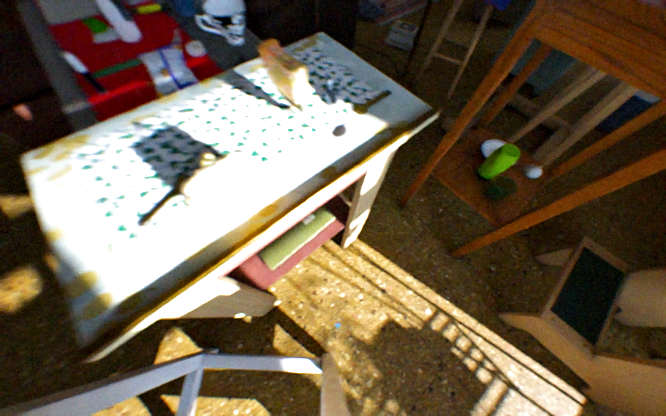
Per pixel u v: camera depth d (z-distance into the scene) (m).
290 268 0.707
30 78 0.887
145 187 0.331
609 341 0.874
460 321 0.889
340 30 1.289
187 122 0.392
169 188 0.332
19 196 1.072
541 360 0.838
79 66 0.487
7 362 0.784
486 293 0.940
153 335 0.834
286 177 0.348
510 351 0.848
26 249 0.961
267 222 0.300
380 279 0.952
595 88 1.595
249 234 0.292
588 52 0.382
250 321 0.865
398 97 0.441
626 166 0.423
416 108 0.429
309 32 1.103
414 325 0.877
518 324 0.831
